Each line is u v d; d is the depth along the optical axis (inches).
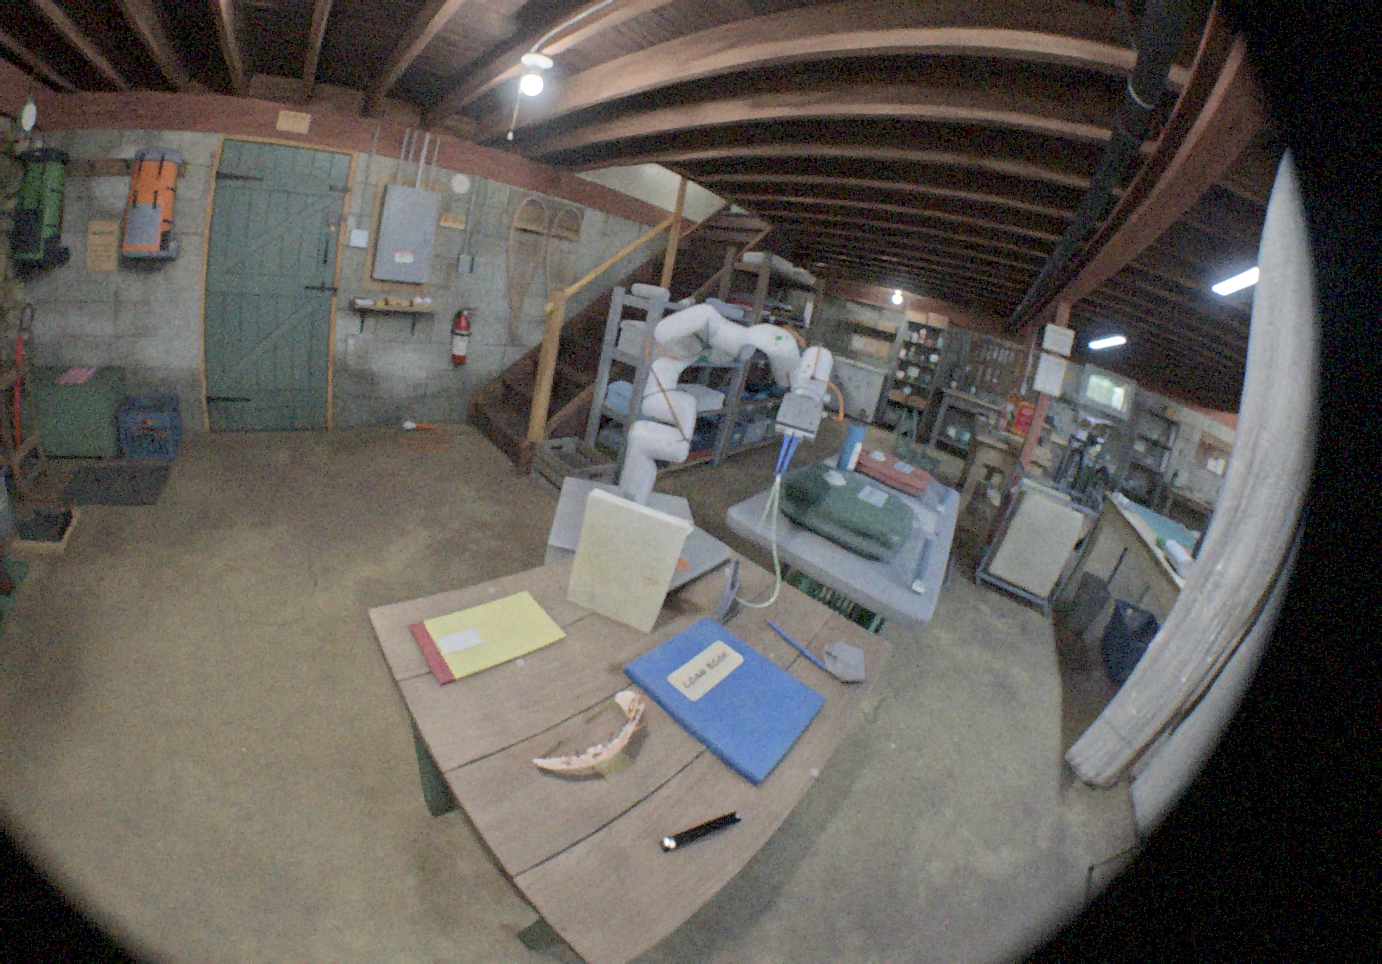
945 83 34.70
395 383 111.47
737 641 22.05
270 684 33.25
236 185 72.43
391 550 65.20
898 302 225.73
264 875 11.72
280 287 86.02
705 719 16.27
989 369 177.15
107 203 52.51
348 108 84.39
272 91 71.45
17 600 17.37
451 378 121.69
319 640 42.67
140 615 31.41
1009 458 83.76
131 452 61.56
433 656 18.23
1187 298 26.36
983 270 101.44
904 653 51.19
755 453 146.39
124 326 62.46
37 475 36.99
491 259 119.05
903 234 101.05
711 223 165.90
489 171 110.42
